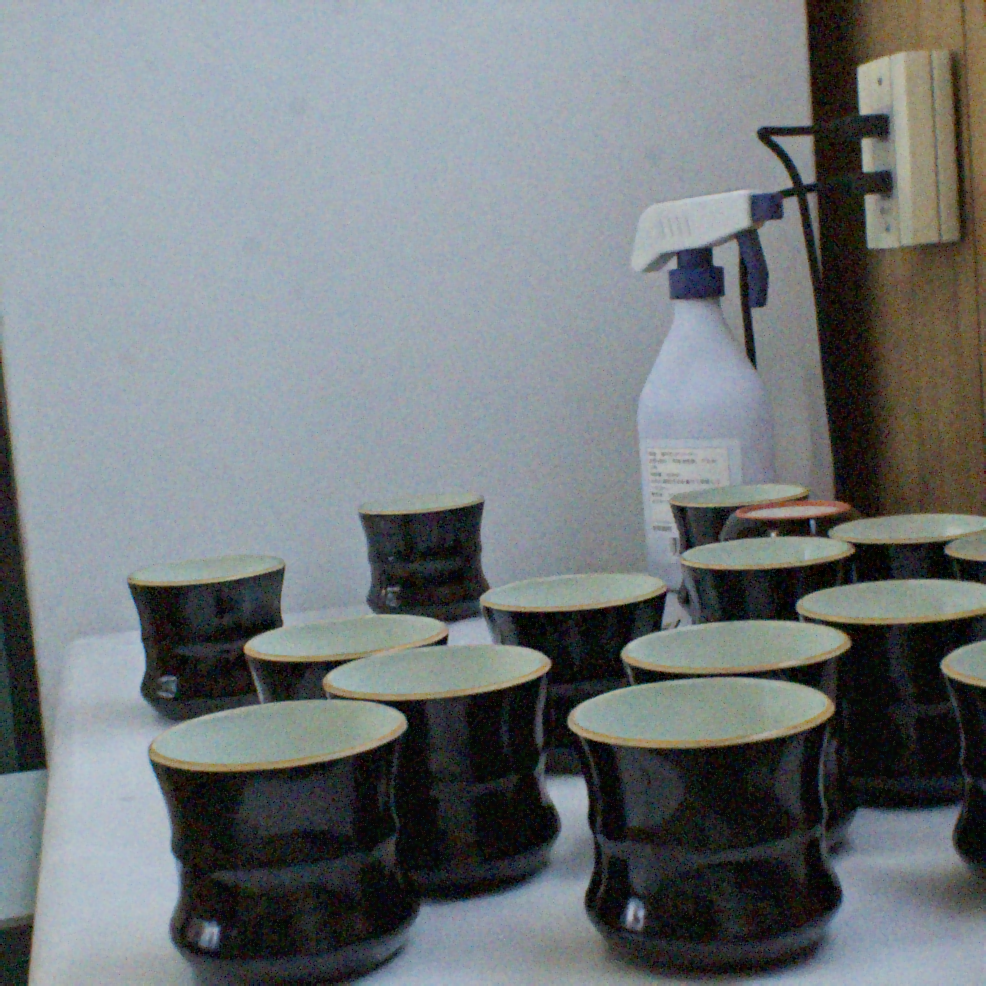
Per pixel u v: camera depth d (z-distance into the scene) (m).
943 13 1.153
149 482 1.173
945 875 0.577
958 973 0.499
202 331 1.171
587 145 1.214
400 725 0.541
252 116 1.165
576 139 1.212
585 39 1.207
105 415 1.163
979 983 0.491
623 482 1.242
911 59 1.130
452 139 1.194
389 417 1.203
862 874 0.585
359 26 1.174
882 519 0.881
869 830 0.629
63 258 1.148
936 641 0.638
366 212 1.186
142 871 0.649
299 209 1.177
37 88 1.135
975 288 1.151
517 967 0.529
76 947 0.576
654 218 1.104
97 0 1.137
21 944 1.184
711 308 1.097
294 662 0.657
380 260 1.191
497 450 1.221
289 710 0.583
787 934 0.505
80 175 1.145
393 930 0.531
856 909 0.554
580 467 1.234
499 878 0.595
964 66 1.135
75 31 1.136
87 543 1.168
